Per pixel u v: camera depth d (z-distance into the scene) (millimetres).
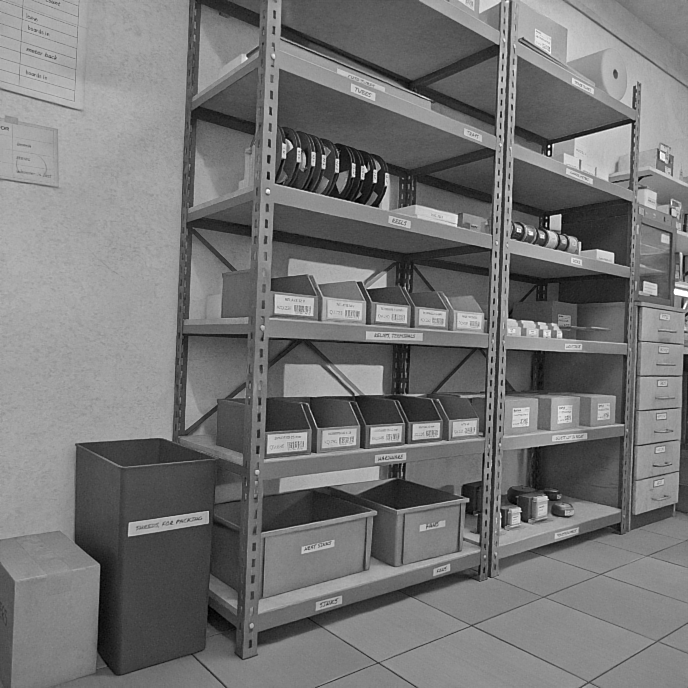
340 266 2166
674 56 3799
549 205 2774
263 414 1433
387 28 1943
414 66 2195
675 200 3309
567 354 2822
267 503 1863
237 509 1796
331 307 1579
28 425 1543
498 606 1768
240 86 1622
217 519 1627
